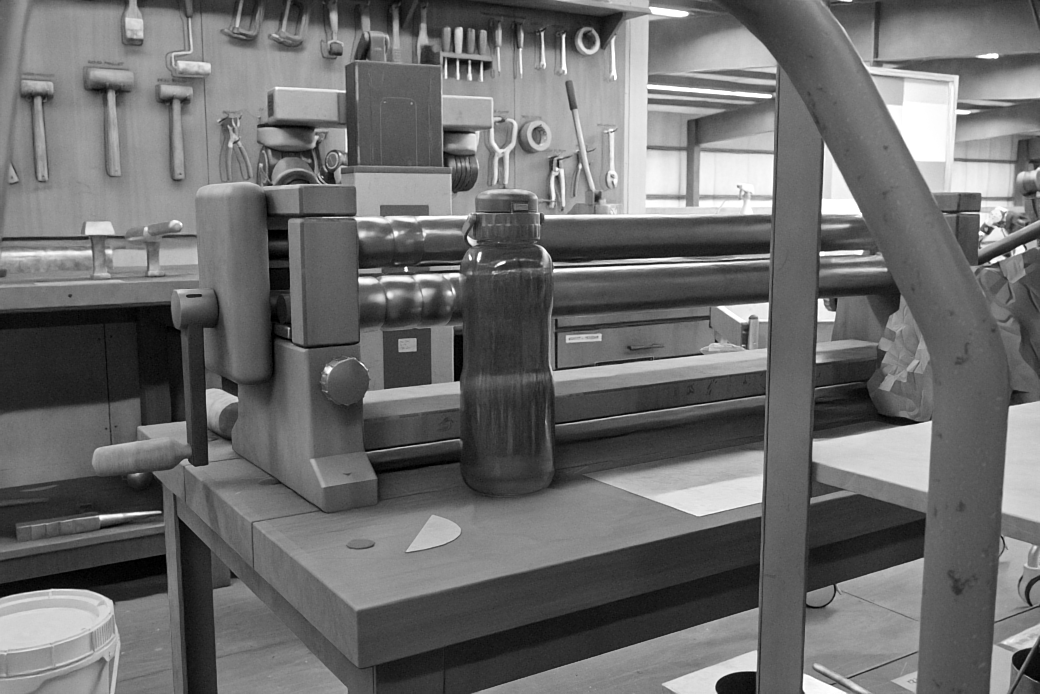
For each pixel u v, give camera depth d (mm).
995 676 1832
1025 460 565
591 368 1147
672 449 1013
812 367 556
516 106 3964
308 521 781
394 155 2383
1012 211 4441
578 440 1051
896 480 524
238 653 2408
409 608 628
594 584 708
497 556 701
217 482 893
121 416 3324
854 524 857
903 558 937
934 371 360
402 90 2371
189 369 871
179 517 1083
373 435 876
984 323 348
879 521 875
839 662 2352
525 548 718
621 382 1054
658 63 15396
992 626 363
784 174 562
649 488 868
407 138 2391
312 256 801
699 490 862
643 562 730
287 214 818
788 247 564
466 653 682
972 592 358
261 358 855
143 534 2700
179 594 1104
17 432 3160
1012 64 18178
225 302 856
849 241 1299
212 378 2741
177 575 1100
